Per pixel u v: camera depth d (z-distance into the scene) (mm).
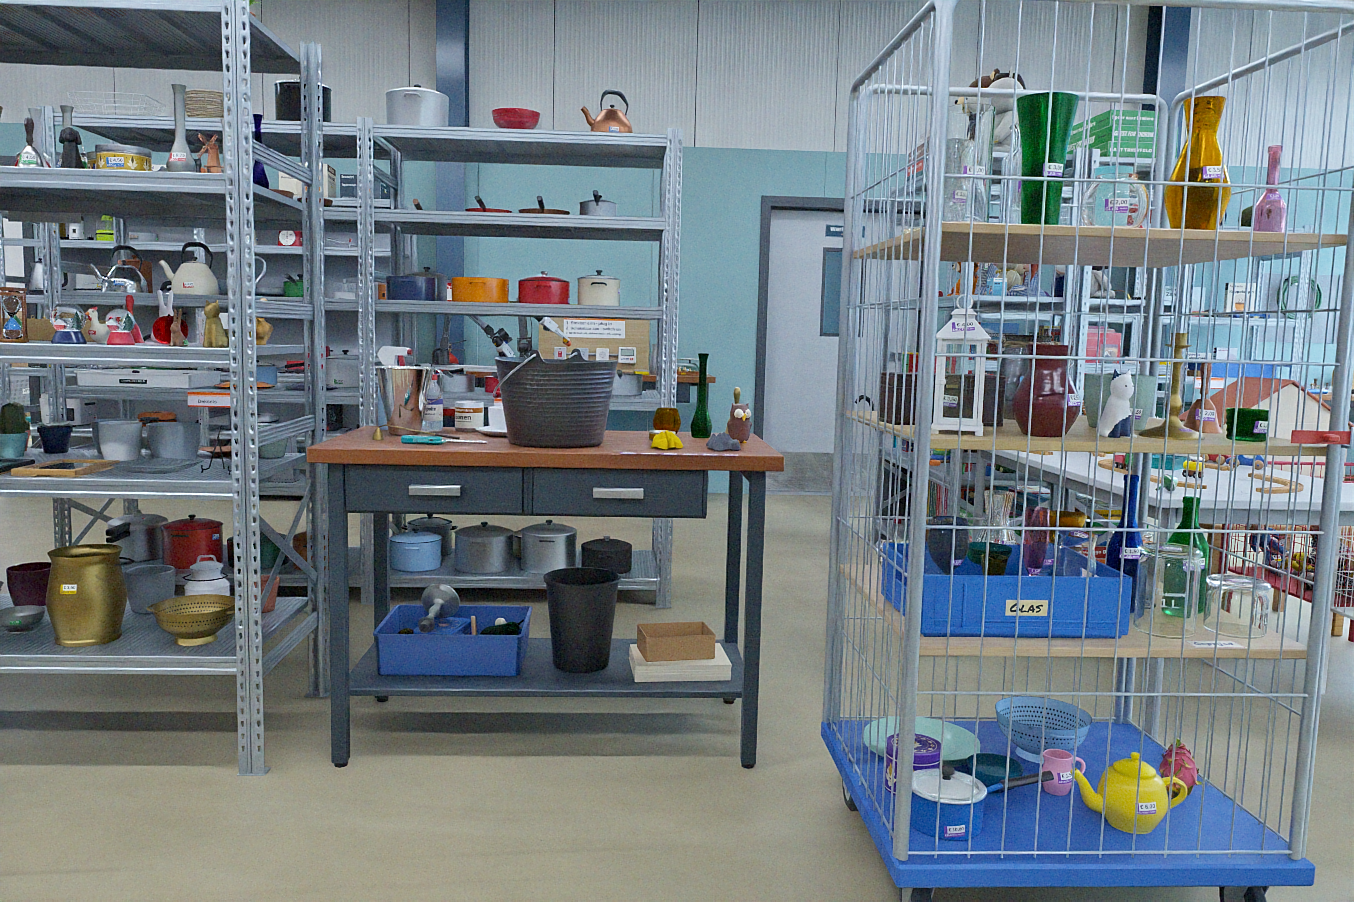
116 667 2597
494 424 2937
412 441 2683
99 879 2128
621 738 2935
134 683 3278
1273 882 1925
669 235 4170
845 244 2445
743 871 2224
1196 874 1915
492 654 2824
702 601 4458
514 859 2250
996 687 3447
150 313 6968
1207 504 2804
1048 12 7303
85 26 2743
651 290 7312
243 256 2493
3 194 2959
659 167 4716
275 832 2343
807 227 7432
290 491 4219
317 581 3191
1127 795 2013
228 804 2473
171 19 2644
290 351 2955
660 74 7215
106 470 2699
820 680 3473
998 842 1982
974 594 1918
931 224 1760
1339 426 1832
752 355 7401
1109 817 2050
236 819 2399
